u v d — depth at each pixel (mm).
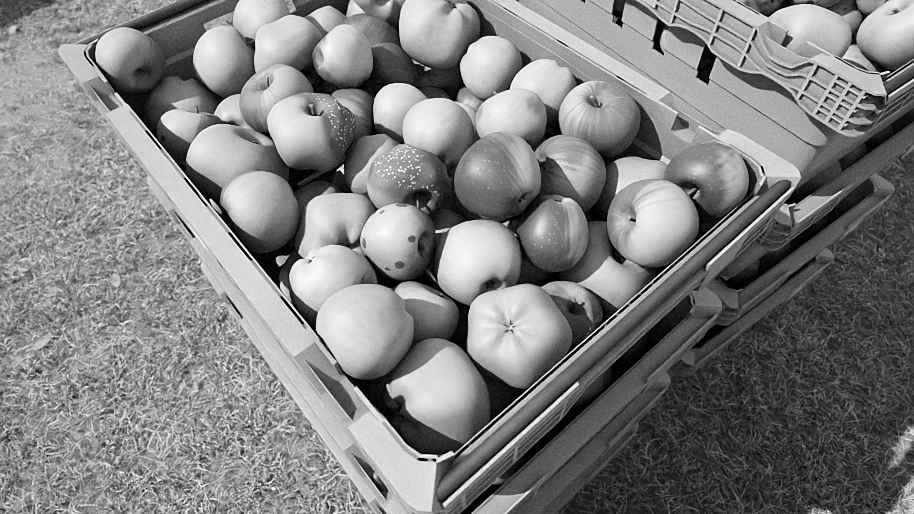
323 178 743
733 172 455
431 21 599
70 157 1608
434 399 383
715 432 1124
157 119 618
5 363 1242
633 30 765
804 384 1184
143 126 523
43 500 1081
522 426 363
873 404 1149
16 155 1601
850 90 543
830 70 548
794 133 640
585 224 469
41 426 1161
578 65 576
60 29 1937
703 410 1150
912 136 779
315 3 733
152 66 597
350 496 1073
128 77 586
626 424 757
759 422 1131
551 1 873
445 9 603
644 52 769
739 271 868
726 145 475
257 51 593
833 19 586
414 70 631
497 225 466
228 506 1065
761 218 454
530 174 450
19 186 1549
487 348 408
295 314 408
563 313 457
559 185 492
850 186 726
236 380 1217
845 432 1118
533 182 453
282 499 1079
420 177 482
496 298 420
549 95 555
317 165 526
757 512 1038
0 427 1161
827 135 616
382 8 658
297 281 427
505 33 634
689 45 697
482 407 395
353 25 645
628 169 522
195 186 518
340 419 382
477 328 417
